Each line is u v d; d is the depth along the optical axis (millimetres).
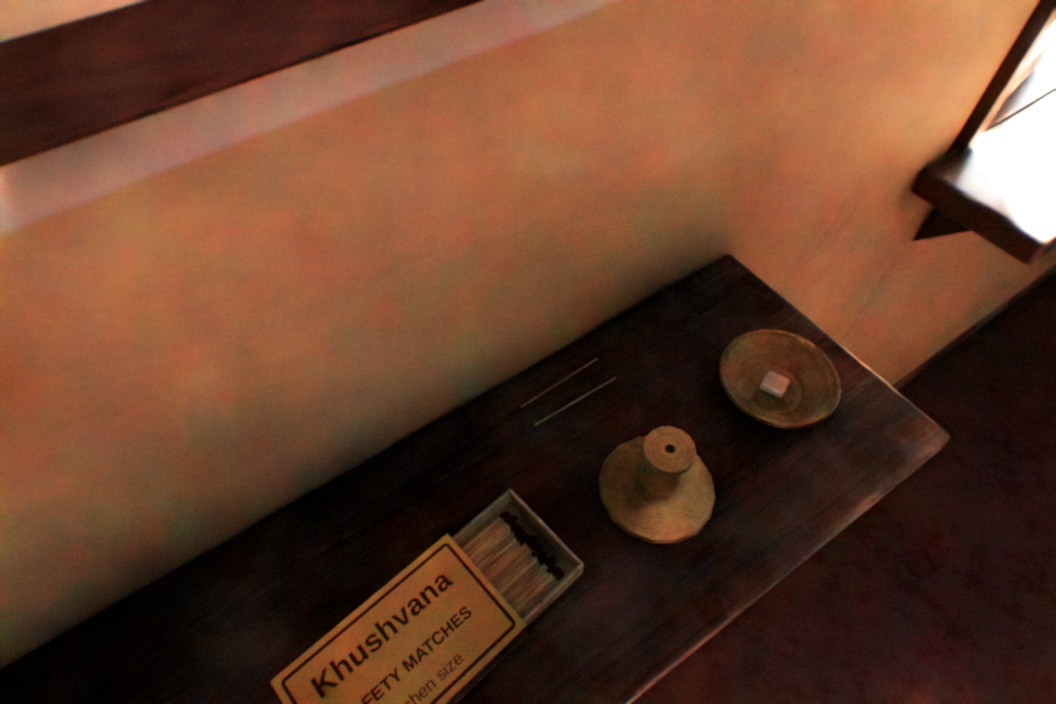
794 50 378
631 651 340
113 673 338
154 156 212
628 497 380
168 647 345
